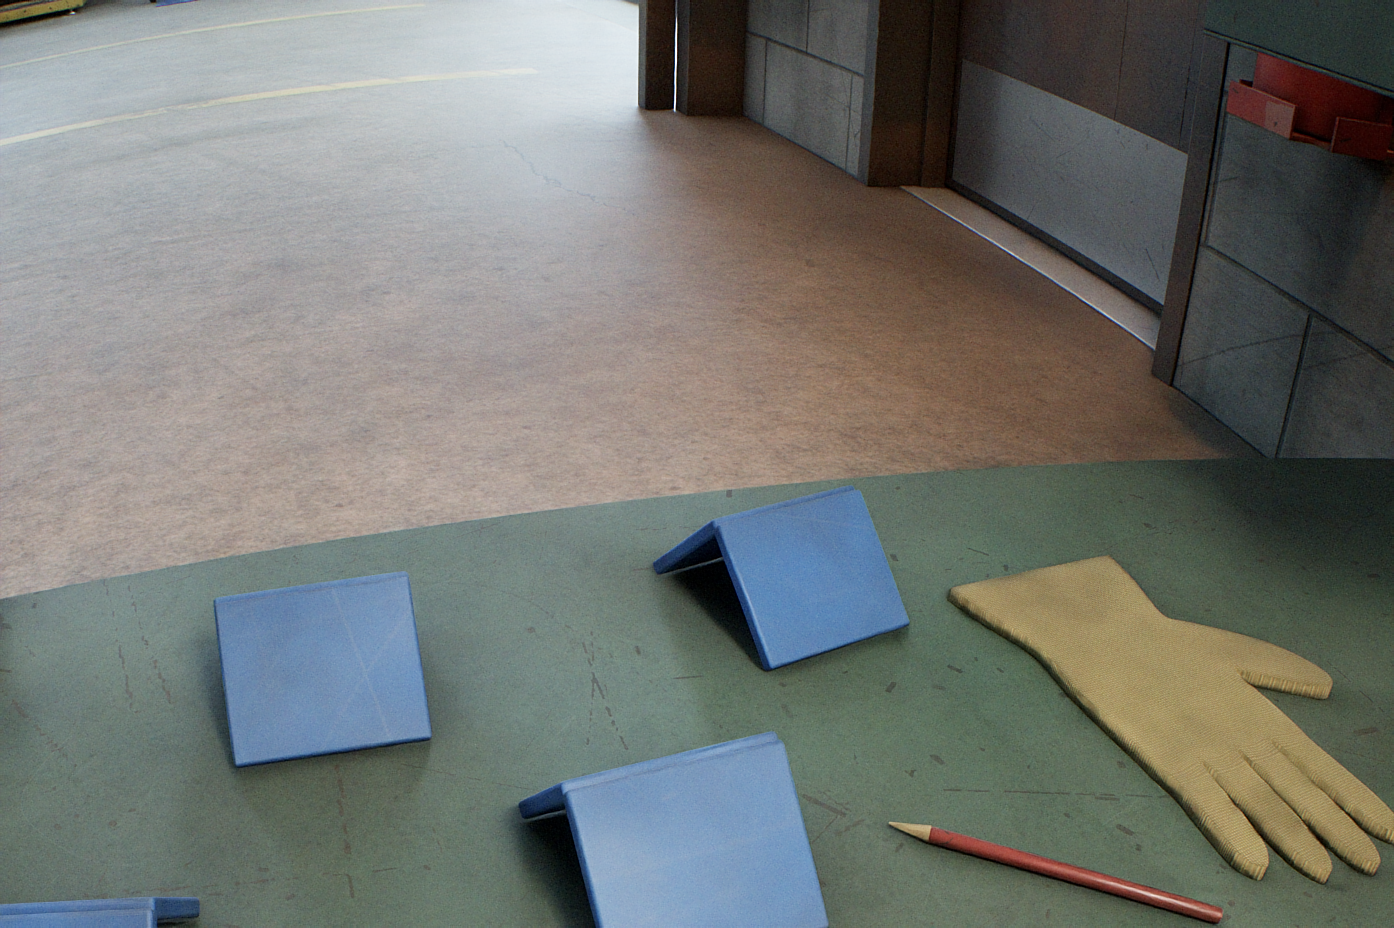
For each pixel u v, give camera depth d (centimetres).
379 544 73.0
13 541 119.4
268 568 71.4
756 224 190.0
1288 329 123.6
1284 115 95.7
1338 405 119.2
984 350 152.7
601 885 48.5
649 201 199.0
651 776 49.2
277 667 58.4
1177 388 147.0
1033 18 170.2
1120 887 51.8
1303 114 95.6
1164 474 81.3
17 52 432.3
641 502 76.2
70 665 65.1
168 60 354.6
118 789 57.9
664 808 49.2
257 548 116.1
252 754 58.1
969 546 72.9
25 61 403.0
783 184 210.1
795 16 218.5
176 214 203.3
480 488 123.4
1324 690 62.3
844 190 208.9
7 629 67.9
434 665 64.3
